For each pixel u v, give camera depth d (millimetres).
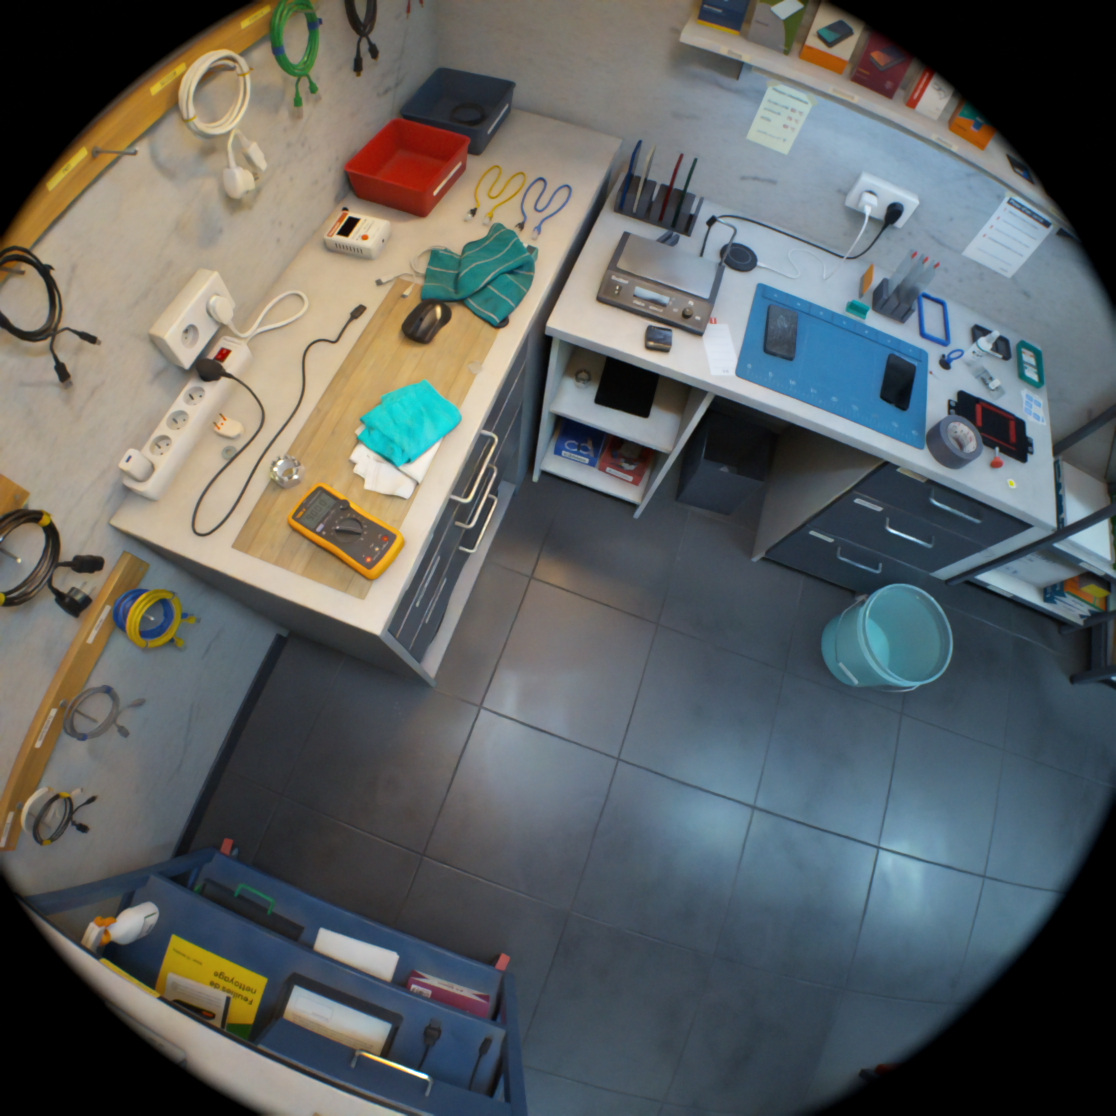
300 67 757
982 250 1161
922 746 1709
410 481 880
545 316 1237
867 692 1759
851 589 1875
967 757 1706
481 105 1259
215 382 889
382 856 1490
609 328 1167
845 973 1458
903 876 1564
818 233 1316
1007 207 1036
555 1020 1377
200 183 752
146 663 1052
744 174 1251
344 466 897
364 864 1478
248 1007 974
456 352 991
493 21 1095
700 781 1627
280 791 1523
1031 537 1517
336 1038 971
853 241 1296
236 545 837
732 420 1764
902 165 1078
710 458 1990
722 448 1916
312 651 1666
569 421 1894
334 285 1027
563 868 1517
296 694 1619
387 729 1608
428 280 1024
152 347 800
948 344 1239
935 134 863
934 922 1518
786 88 1031
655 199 1238
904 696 1763
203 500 859
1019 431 1170
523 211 1126
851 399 1156
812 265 1297
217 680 1353
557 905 1483
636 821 1575
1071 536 1461
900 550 1465
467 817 1544
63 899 766
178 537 835
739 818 1598
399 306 1018
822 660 1784
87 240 611
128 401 794
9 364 573
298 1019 977
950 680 1795
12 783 743
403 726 1614
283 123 856
